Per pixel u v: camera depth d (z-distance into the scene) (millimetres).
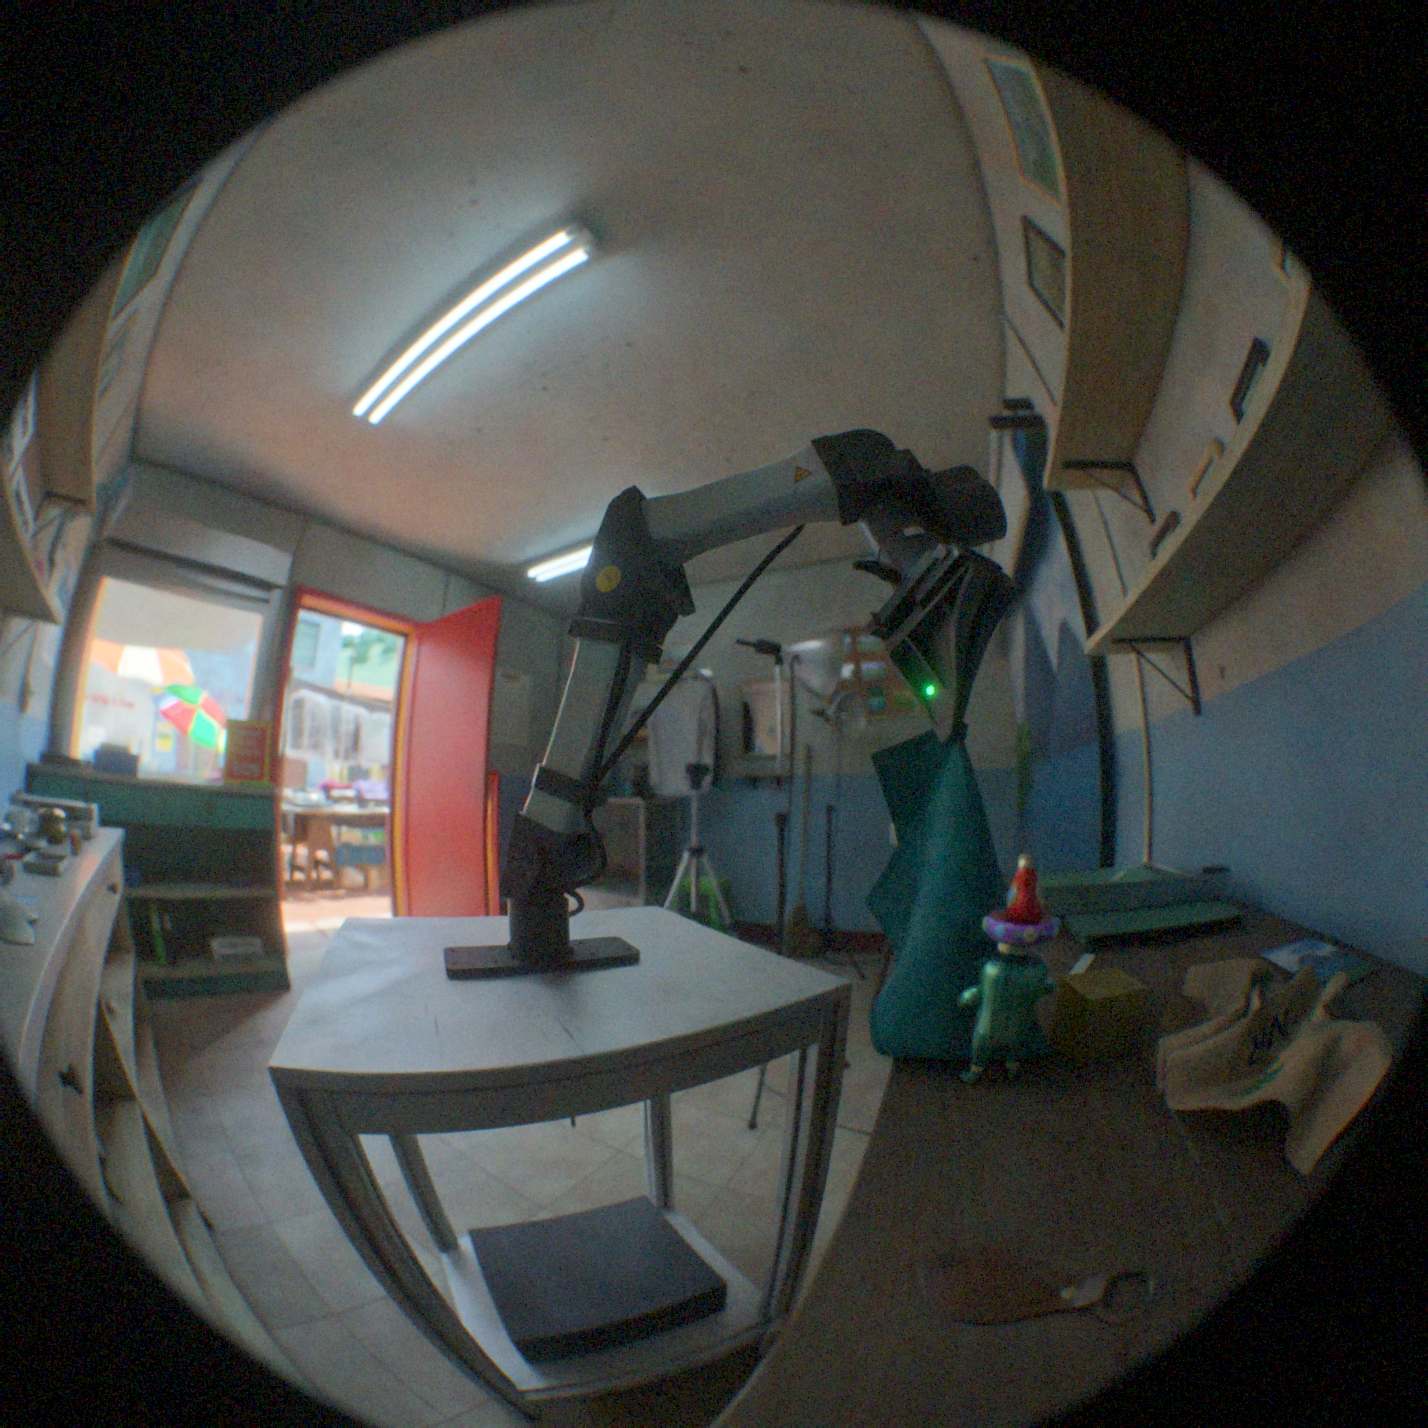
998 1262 74
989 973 222
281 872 2652
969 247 696
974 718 2489
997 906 260
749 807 3074
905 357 1248
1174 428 385
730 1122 1092
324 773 8555
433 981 350
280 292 569
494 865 3228
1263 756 336
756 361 1366
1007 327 922
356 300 777
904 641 327
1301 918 207
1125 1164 96
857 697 2486
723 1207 731
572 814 416
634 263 919
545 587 3374
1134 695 823
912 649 335
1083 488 717
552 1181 779
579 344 1250
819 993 376
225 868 1425
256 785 1440
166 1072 493
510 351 1230
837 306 1068
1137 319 270
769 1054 344
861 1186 148
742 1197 765
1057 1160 124
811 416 1654
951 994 246
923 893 298
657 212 726
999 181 366
